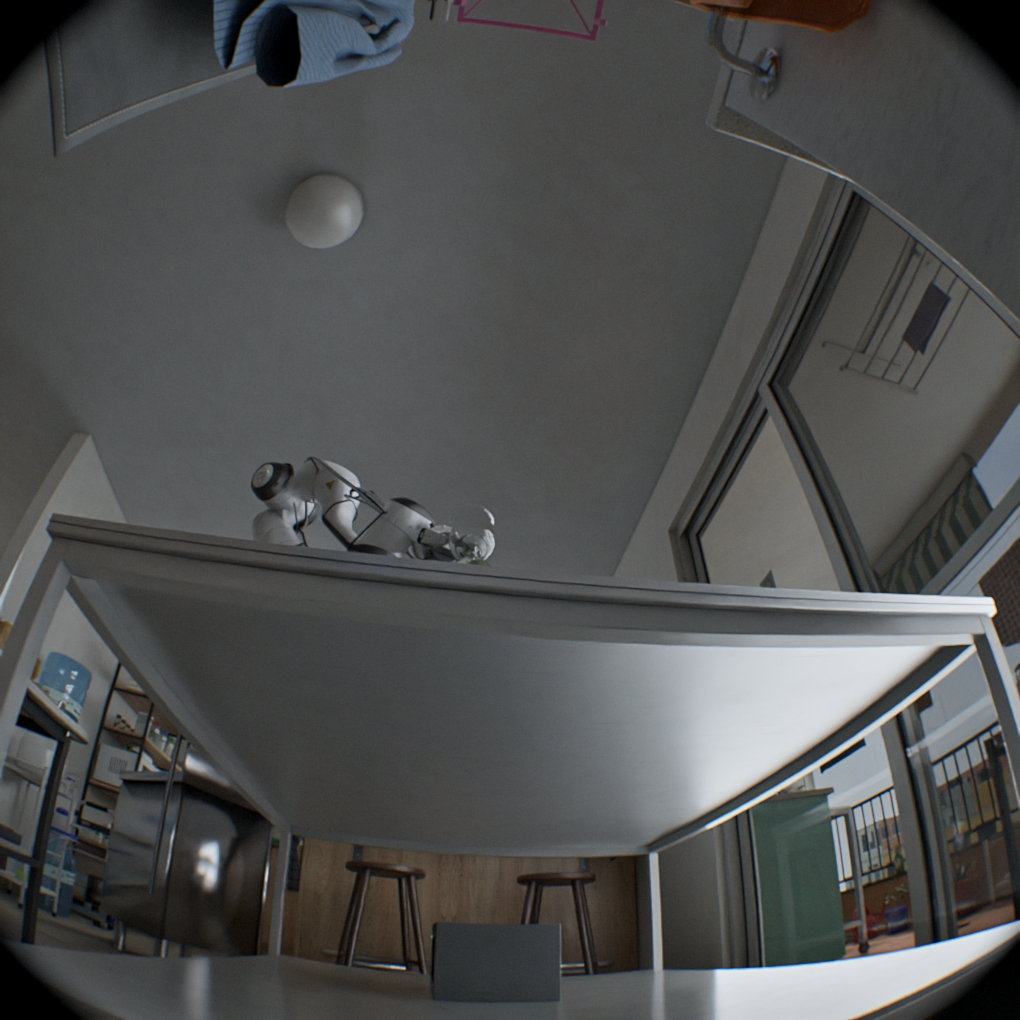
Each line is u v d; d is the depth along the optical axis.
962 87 0.132
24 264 1.828
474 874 2.247
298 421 2.612
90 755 2.637
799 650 0.709
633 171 1.755
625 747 0.960
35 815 1.632
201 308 2.135
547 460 2.789
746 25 0.315
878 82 0.186
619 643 0.679
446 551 1.175
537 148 1.707
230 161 1.674
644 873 2.239
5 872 1.436
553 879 1.888
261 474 1.402
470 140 1.687
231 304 2.134
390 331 2.268
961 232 0.157
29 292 1.942
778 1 0.230
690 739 0.943
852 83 0.207
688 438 2.530
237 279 2.050
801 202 1.584
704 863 1.756
